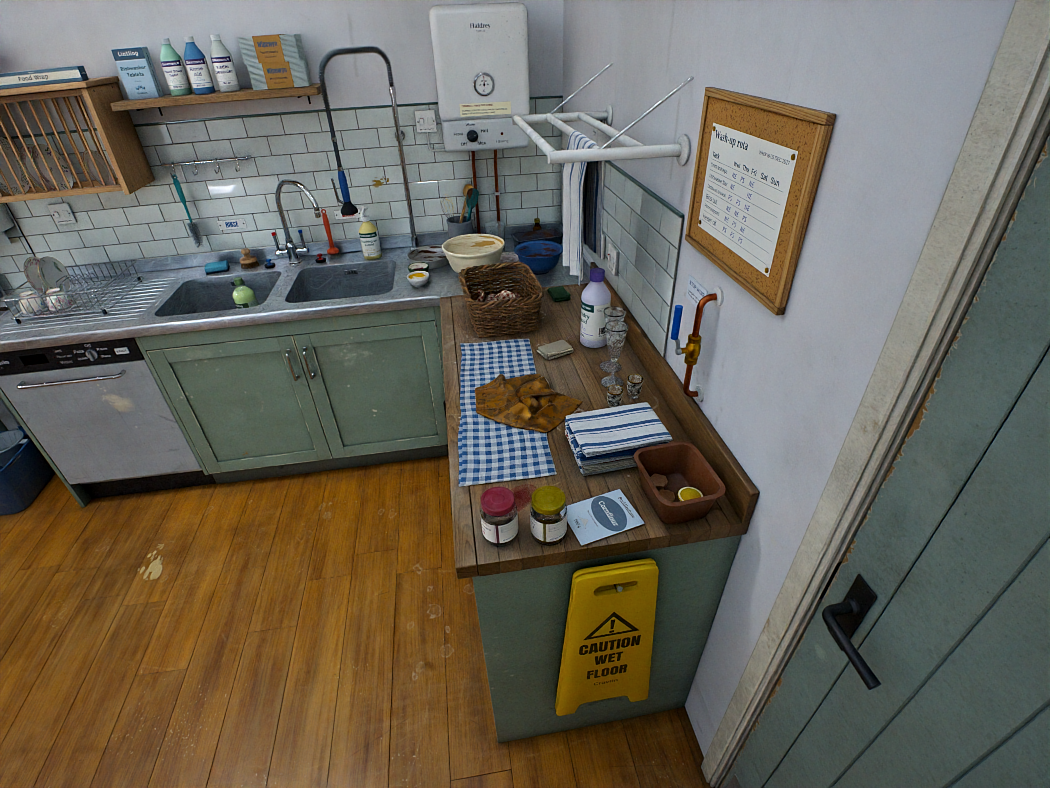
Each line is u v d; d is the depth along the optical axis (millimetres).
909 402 659
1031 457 521
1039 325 499
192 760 1539
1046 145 470
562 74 2241
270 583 2055
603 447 1215
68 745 1569
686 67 1149
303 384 2227
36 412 2095
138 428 2217
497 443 1336
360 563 2126
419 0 2011
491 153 2371
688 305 1295
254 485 2507
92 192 2009
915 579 689
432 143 2310
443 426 2475
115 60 1848
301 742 1581
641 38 1371
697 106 1124
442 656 1800
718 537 1120
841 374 788
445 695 1692
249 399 2235
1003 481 554
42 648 1834
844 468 776
